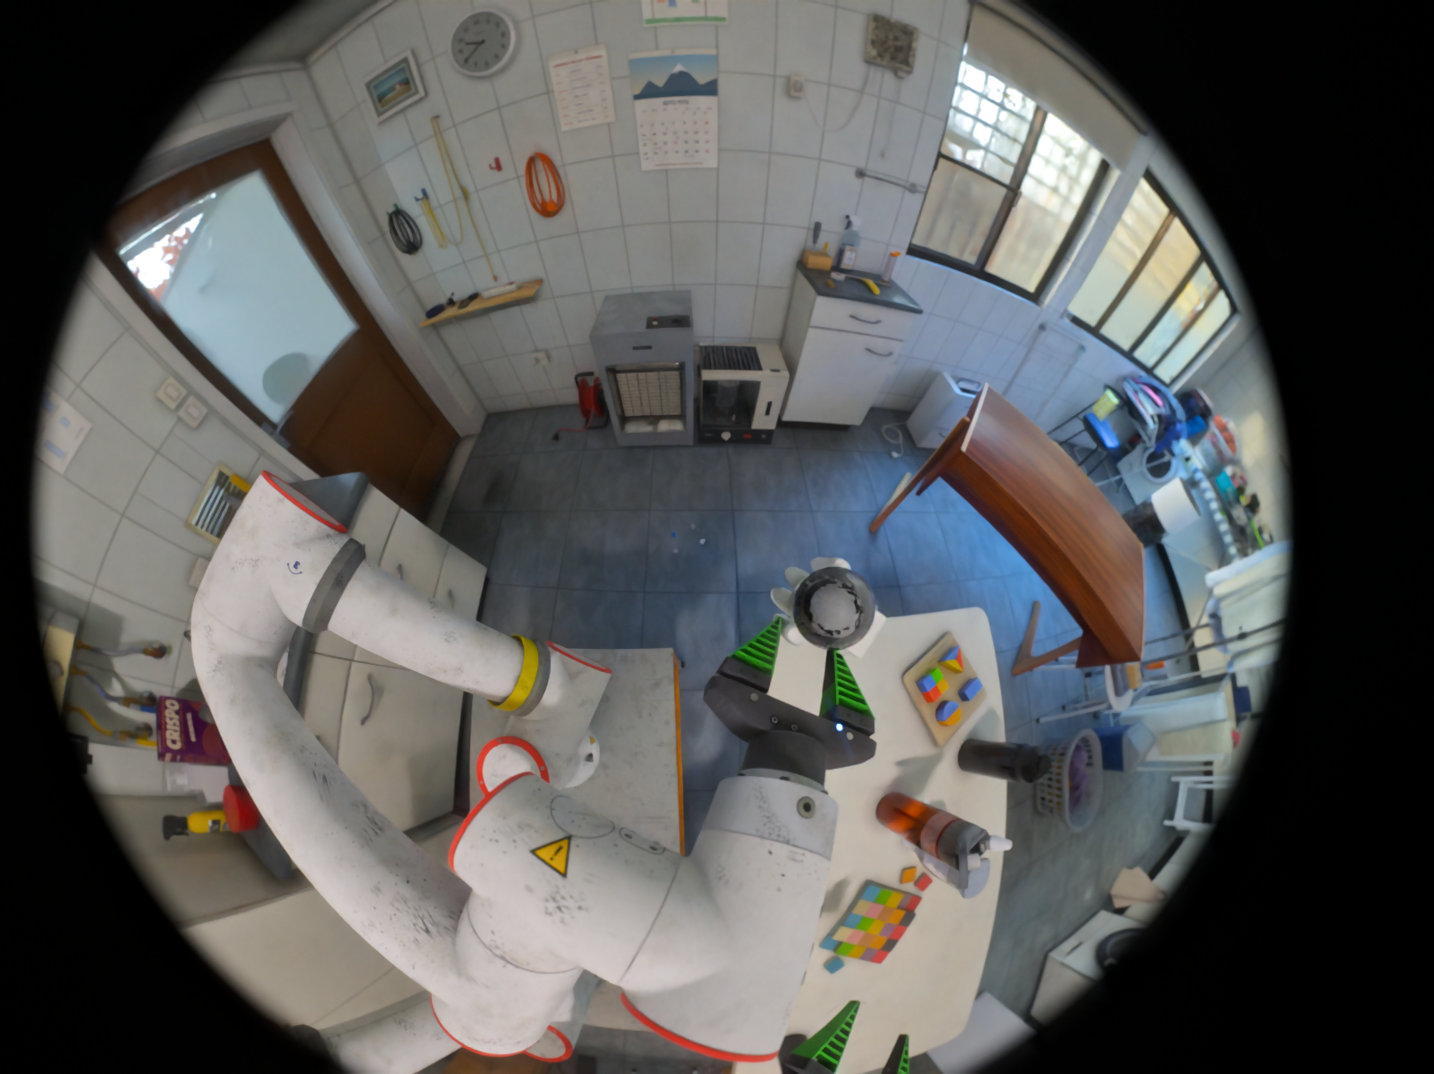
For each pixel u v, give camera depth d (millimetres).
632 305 1207
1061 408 1347
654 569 1425
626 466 1709
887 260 941
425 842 606
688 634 1279
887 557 1349
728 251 1111
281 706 133
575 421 1913
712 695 205
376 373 1194
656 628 1301
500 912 74
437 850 638
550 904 77
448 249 1018
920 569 1300
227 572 130
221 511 451
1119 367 818
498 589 1427
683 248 1115
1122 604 424
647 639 1281
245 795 220
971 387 1253
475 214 900
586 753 473
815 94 472
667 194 903
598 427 1850
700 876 99
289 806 78
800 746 159
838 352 1205
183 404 285
